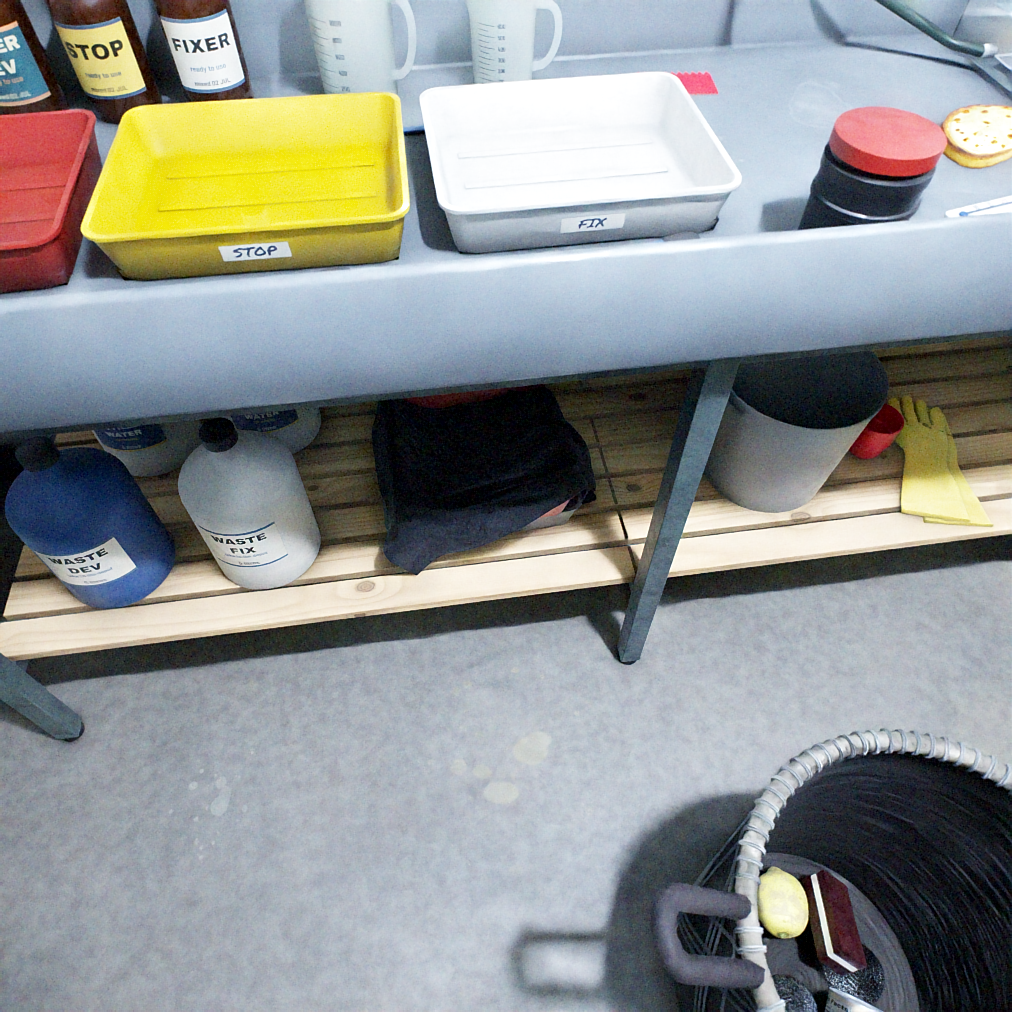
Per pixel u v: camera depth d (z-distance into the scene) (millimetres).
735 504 1297
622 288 644
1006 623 1435
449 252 819
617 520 1277
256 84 1063
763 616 1444
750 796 1240
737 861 751
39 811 1226
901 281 684
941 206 873
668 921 637
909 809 932
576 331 676
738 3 1086
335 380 681
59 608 1174
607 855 1185
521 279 622
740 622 1436
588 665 1382
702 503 1299
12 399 645
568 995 1073
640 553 1236
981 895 915
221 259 771
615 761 1275
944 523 1270
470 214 762
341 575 1214
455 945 1111
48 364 621
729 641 1412
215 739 1299
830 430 1079
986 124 942
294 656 1394
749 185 901
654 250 621
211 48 936
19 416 661
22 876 1168
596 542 1249
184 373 649
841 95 1042
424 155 944
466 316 644
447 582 1202
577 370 715
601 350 699
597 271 626
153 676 1370
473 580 1205
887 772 882
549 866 1176
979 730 1308
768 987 677
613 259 619
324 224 742
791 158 939
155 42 1019
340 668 1379
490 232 788
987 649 1402
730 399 1144
